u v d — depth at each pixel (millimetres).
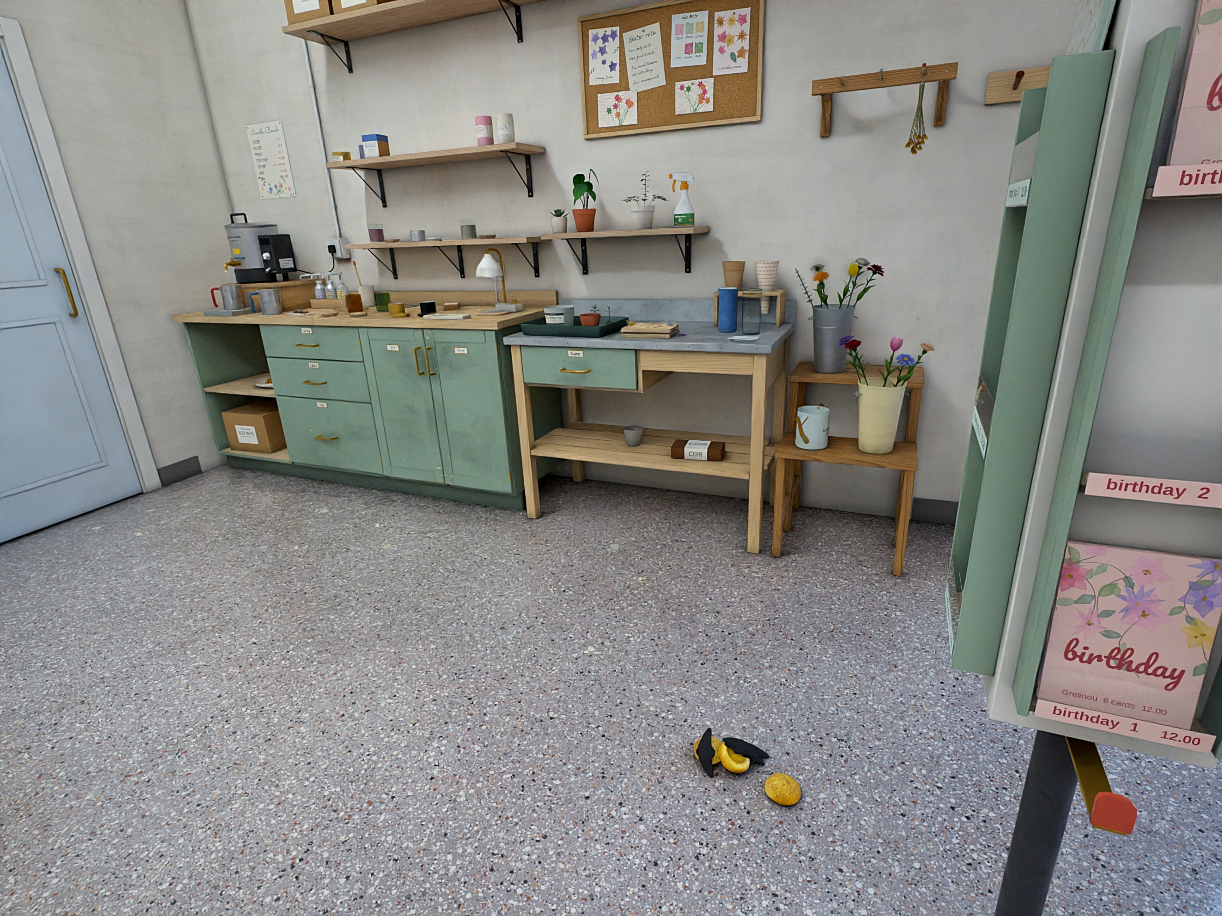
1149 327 463
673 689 1732
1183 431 476
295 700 1755
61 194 2839
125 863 1310
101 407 3082
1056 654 549
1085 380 468
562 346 2441
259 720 1687
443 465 2900
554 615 2089
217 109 3386
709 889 1207
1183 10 404
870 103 2223
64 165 2850
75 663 1955
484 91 2766
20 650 2031
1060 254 481
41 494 2896
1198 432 472
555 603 2156
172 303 3332
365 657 1922
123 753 1597
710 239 2591
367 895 1225
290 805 1428
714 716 1631
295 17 2743
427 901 1209
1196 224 435
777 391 2636
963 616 600
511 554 2498
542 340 2465
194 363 3402
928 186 2236
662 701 1690
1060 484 504
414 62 2852
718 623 2009
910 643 1875
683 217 2459
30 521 2868
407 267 3232
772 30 2268
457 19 2709
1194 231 437
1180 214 437
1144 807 1332
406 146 3007
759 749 1503
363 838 1341
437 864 1279
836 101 2262
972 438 671
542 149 2721
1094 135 451
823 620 2000
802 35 2237
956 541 713
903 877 1213
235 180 3498
